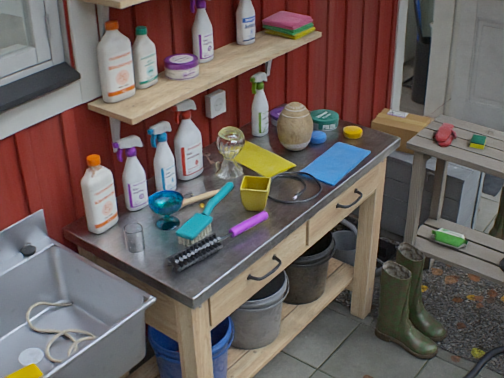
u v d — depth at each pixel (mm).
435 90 4691
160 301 1950
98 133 2091
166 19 2174
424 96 4983
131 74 1995
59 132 1962
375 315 2987
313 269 2652
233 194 2219
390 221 3498
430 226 3087
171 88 2079
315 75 3039
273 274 2146
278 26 2486
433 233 2985
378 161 2457
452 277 3200
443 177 3001
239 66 2236
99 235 2024
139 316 1751
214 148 2509
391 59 3605
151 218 2102
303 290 2702
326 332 2903
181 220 2089
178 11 2187
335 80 3202
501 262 2819
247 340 2495
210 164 2401
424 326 2839
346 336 2878
